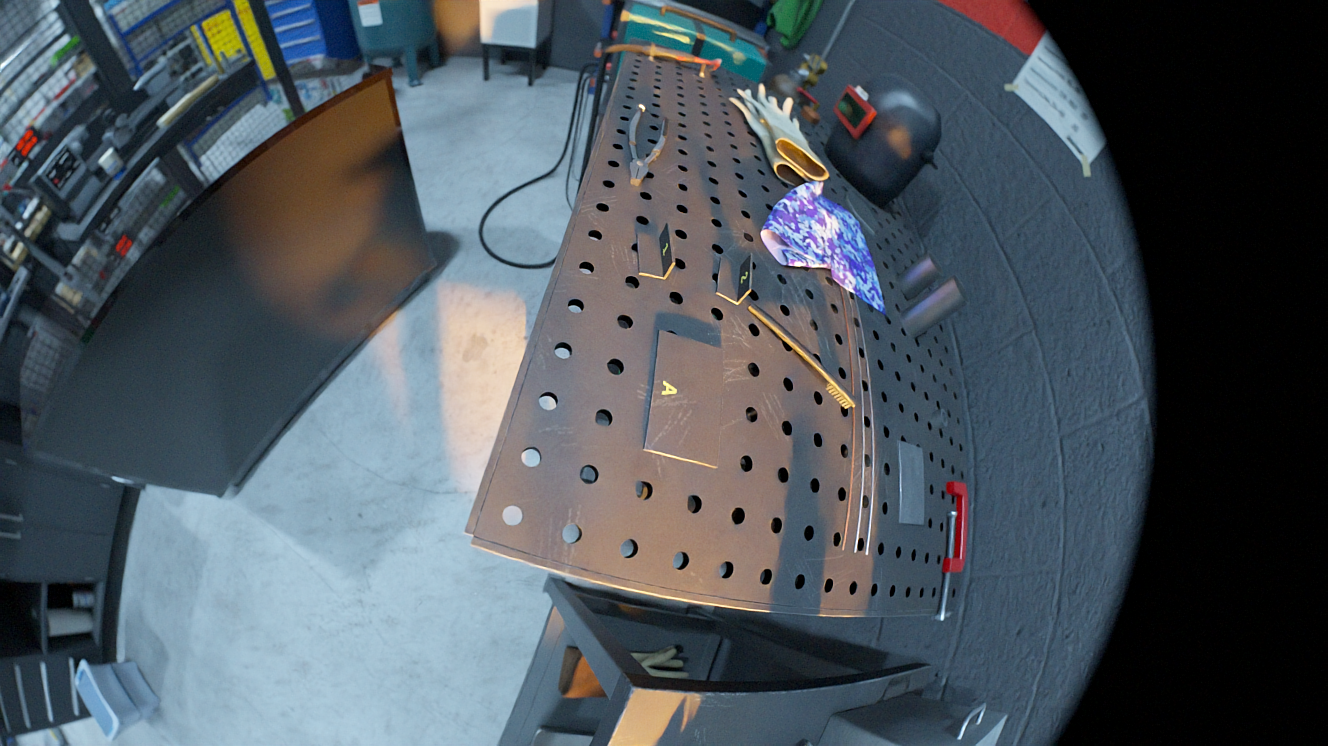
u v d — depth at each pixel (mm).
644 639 833
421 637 992
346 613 1005
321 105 543
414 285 1346
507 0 1381
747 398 311
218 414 841
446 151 1699
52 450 359
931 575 232
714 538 270
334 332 1102
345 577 1046
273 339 886
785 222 385
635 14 688
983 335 279
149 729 661
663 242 353
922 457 285
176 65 1781
